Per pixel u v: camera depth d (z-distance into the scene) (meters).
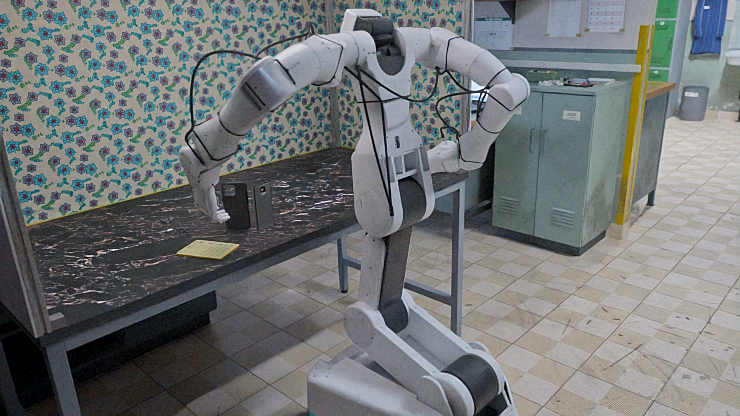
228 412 2.209
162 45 2.119
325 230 1.815
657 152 4.057
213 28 2.254
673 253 3.438
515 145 3.469
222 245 1.682
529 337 2.631
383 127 1.528
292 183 2.277
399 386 1.726
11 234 1.160
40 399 2.306
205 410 2.225
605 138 3.297
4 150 1.119
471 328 2.721
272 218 1.833
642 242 3.608
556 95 3.205
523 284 3.126
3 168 1.130
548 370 2.391
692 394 2.216
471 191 3.742
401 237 1.717
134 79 2.070
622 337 2.605
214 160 1.360
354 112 2.727
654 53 6.997
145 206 2.066
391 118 1.574
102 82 1.991
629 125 3.430
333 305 2.977
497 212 3.691
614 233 3.671
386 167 1.539
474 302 2.957
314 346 2.621
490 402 1.791
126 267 1.570
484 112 1.683
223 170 2.425
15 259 1.174
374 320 1.767
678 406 2.154
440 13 2.244
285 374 2.427
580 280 3.148
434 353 1.844
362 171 1.611
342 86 2.737
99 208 2.062
